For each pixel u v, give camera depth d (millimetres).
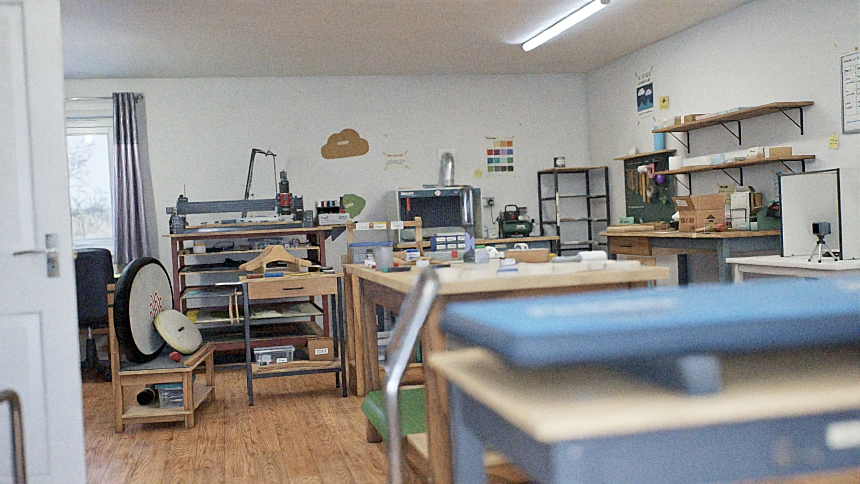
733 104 6253
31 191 3107
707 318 1310
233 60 7194
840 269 4278
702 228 5604
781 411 1230
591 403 1260
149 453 4374
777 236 5372
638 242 6324
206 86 7944
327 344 5717
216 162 7971
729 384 1347
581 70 8559
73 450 3137
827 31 5257
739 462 1262
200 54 6883
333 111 8190
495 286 2965
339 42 6681
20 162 3093
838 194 4524
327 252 8196
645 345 1278
